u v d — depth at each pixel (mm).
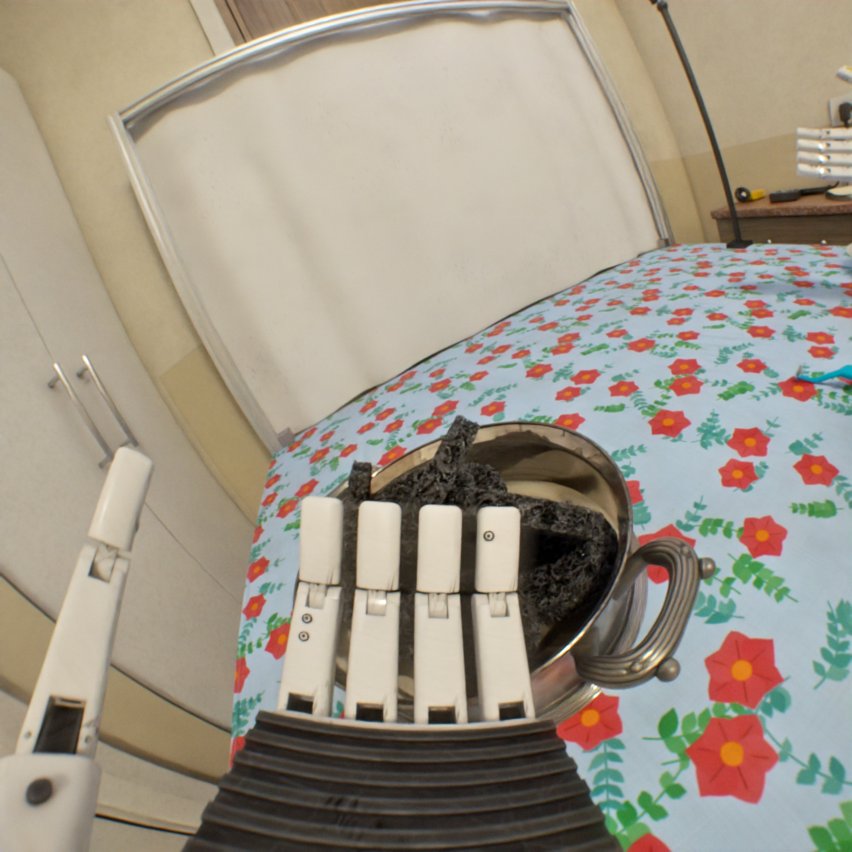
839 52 298
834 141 181
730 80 577
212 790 202
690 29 548
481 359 626
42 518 232
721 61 554
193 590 464
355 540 197
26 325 282
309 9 460
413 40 503
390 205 642
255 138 496
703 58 592
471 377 574
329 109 523
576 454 223
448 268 718
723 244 685
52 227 363
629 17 662
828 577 106
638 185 799
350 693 77
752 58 475
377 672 83
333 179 594
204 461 764
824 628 90
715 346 343
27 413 257
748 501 178
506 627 100
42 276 329
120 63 351
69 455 317
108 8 279
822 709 66
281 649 238
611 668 96
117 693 200
